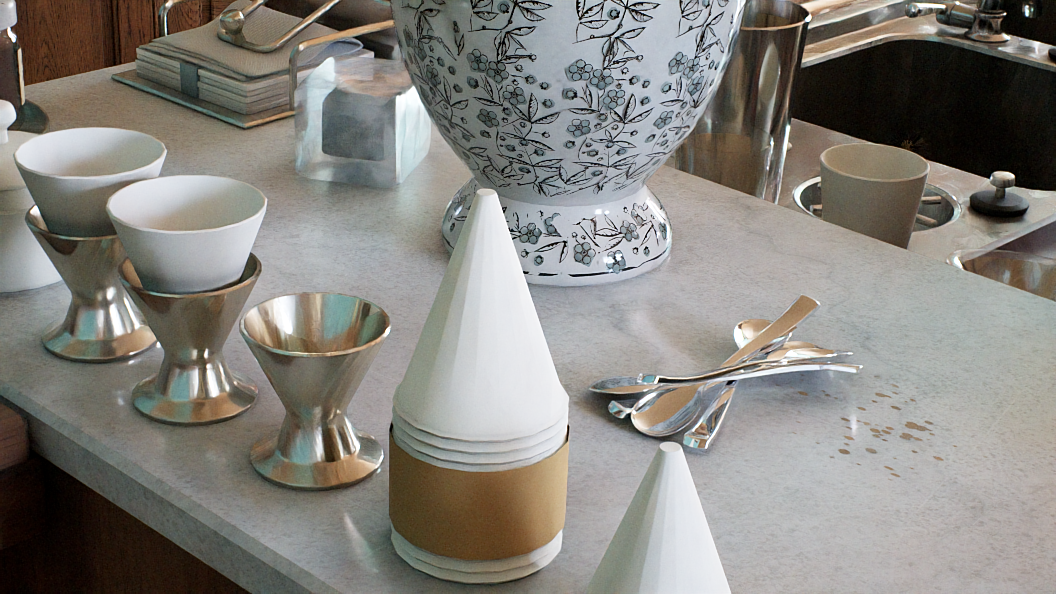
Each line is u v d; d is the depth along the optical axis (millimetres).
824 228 1209
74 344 1006
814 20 2021
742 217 1221
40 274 1077
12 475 958
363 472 897
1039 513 890
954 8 2064
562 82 1030
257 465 899
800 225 1212
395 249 1154
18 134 1098
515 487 800
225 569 863
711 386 987
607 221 1117
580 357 1026
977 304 1108
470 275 784
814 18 2028
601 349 1036
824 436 953
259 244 1154
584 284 1112
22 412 962
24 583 1027
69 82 1426
